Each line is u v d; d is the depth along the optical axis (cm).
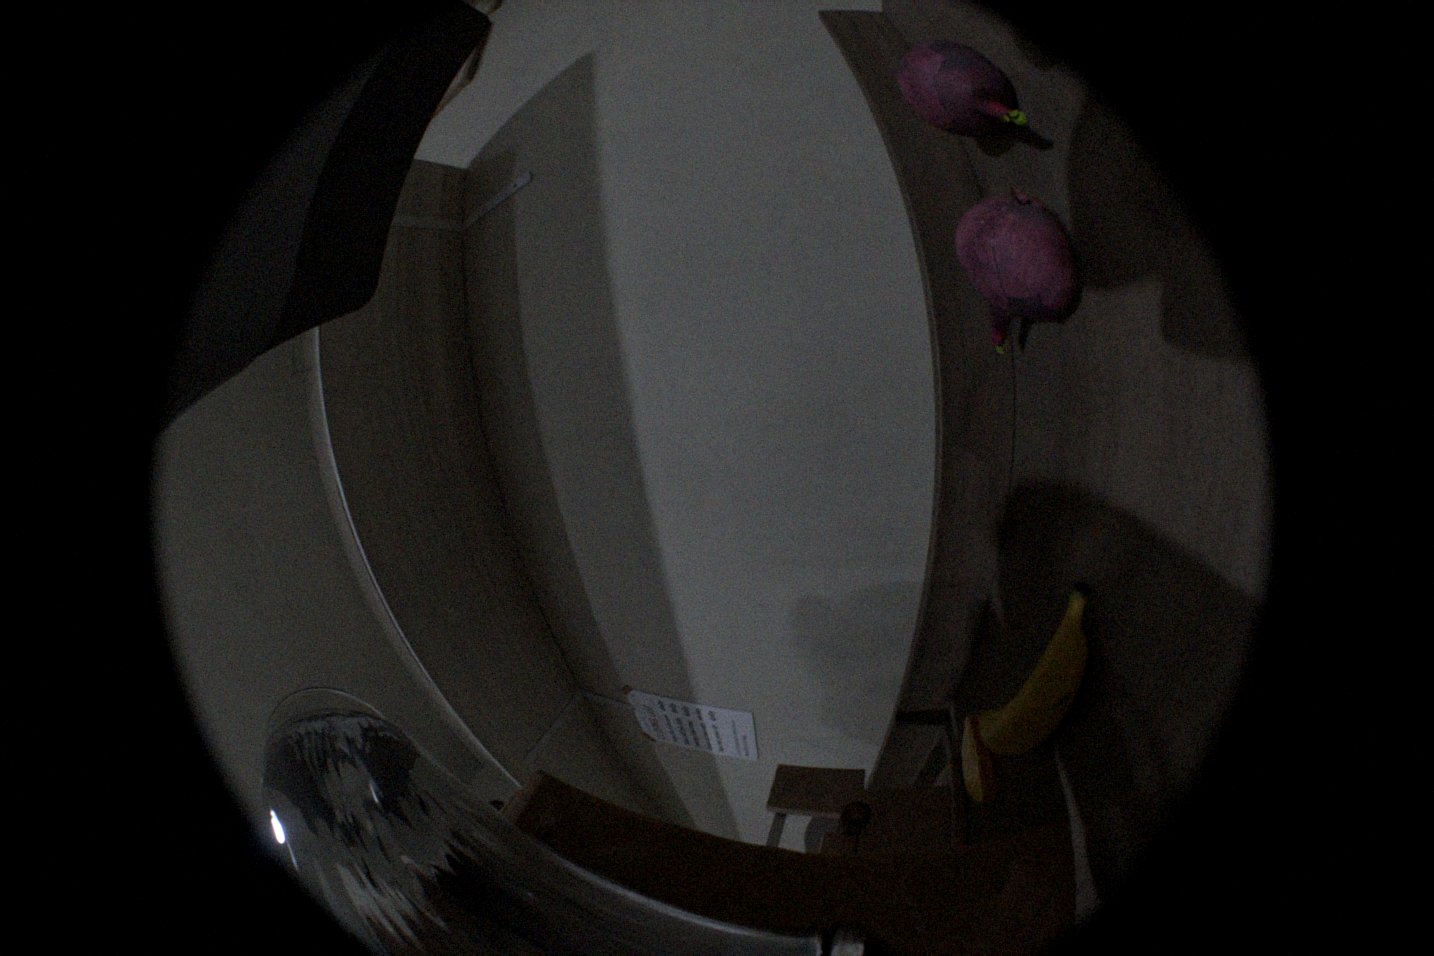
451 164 27.5
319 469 97.5
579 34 14.3
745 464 32.0
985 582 26.1
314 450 94.3
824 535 31.9
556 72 18.5
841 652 36.0
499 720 38.9
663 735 53.9
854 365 25.9
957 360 21.2
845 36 9.8
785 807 25.2
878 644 34.2
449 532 36.2
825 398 27.7
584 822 13.4
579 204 26.8
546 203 27.5
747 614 38.0
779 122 18.6
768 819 59.6
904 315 23.0
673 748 55.3
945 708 32.1
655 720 52.5
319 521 98.0
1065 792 7.3
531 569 48.0
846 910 7.2
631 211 26.0
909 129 14.2
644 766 63.3
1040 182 7.7
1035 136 5.4
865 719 38.8
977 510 24.5
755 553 34.9
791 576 34.6
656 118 20.8
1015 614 20.4
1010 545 22.6
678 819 75.4
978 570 26.0
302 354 77.8
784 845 66.3
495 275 32.7
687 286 27.6
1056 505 15.5
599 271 29.2
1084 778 6.4
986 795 14.9
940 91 6.4
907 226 19.8
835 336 25.6
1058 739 10.3
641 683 49.4
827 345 26.0
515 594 46.0
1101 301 7.6
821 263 23.6
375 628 123.6
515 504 44.1
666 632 43.0
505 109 22.1
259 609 55.9
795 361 27.4
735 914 8.1
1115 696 6.8
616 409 34.1
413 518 31.3
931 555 27.3
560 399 35.8
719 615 39.2
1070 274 8.0
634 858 11.4
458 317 34.9
